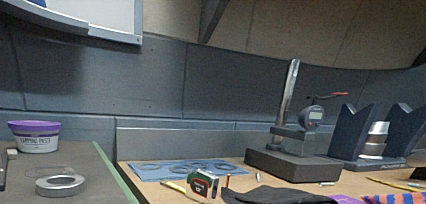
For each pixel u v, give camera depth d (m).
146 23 0.591
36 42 0.517
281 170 0.589
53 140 0.445
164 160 0.694
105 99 0.608
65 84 0.561
